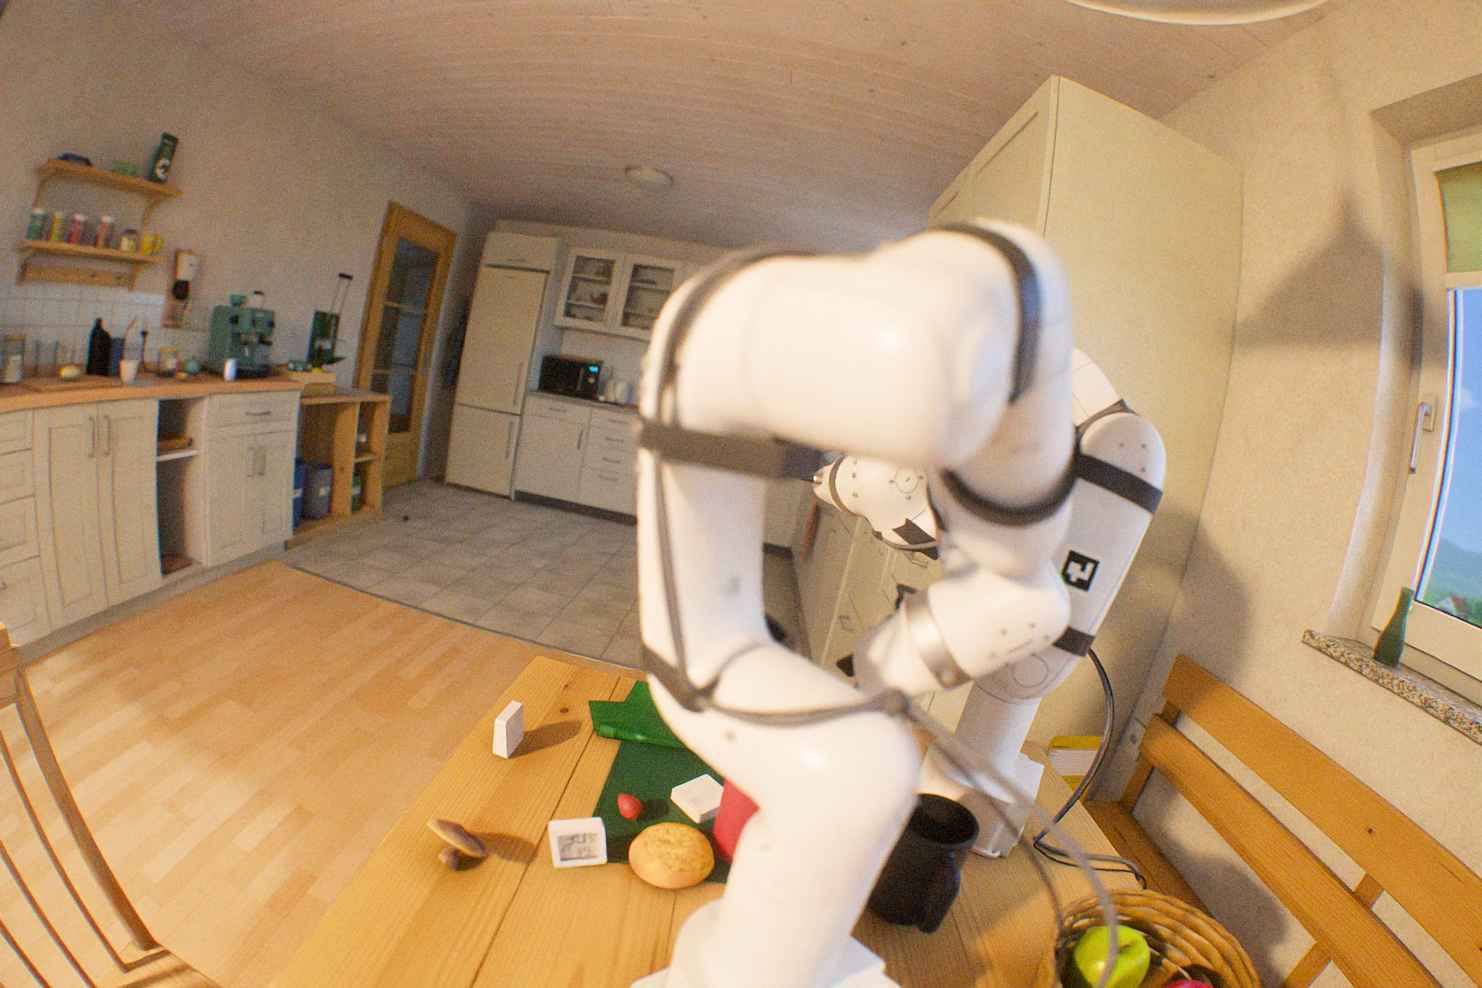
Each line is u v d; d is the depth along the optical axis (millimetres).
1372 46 441
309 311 2715
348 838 1049
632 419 4458
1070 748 1003
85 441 1060
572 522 4357
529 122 2497
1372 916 362
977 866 525
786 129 2285
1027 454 273
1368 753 526
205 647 1469
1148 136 979
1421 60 326
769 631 370
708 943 312
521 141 2773
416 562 2845
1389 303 600
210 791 944
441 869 385
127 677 1106
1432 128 412
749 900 271
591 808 523
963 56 1421
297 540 2567
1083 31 1091
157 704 1095
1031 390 253
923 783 608
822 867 248
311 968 238
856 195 2933
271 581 2108
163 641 1368
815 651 2549
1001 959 392
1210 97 1059
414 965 284
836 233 3723
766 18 1450
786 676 295
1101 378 512
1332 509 731
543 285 4249
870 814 243
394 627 2126
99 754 785
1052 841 572
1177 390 1081
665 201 3687
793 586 3973
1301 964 452
